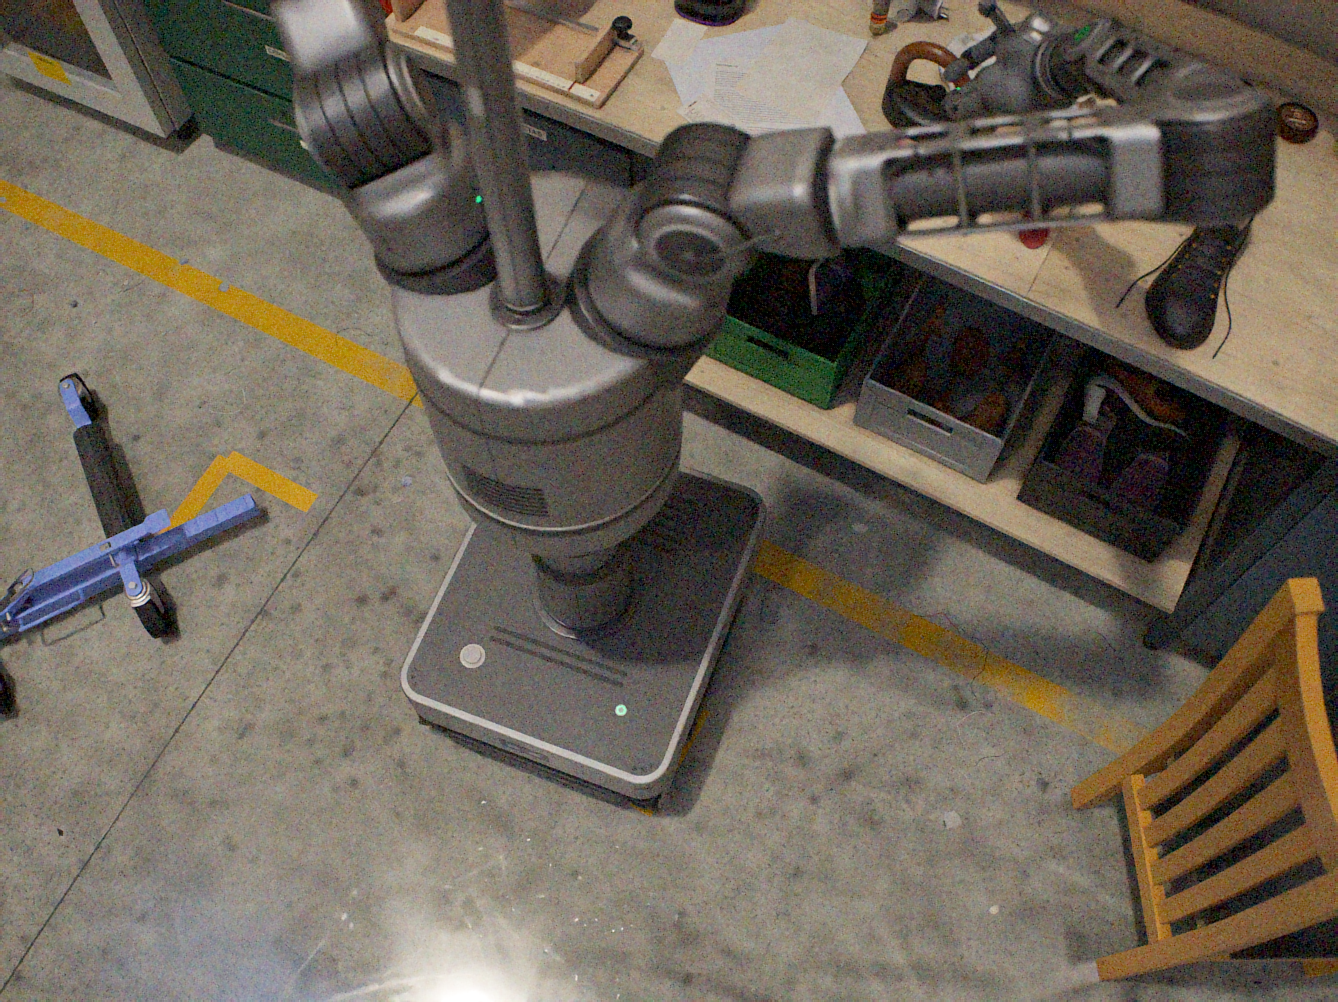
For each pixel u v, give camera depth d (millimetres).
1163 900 1982
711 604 2235
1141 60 1205
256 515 2588
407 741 2445
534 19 1954
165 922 2318
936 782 2388
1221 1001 2213
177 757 2443
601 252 1272
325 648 2524
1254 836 1831
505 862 2350
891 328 2558
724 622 2223
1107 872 2312
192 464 2699
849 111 1868
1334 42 1813
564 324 1357
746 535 2285
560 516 1576
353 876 2346
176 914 2324
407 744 2443
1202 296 1677
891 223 1092
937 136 1822
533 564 2273
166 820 2394
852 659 2487
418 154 1257
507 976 2269
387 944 2296
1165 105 963
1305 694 1335
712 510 2306
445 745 2440
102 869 2359
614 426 1405
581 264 1338
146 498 2669
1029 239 1774
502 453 1431
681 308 1252
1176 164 963
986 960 2257
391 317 2832
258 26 2450
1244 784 1604
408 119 1209
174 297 2877
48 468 2707
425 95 1236
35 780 2431
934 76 1905
